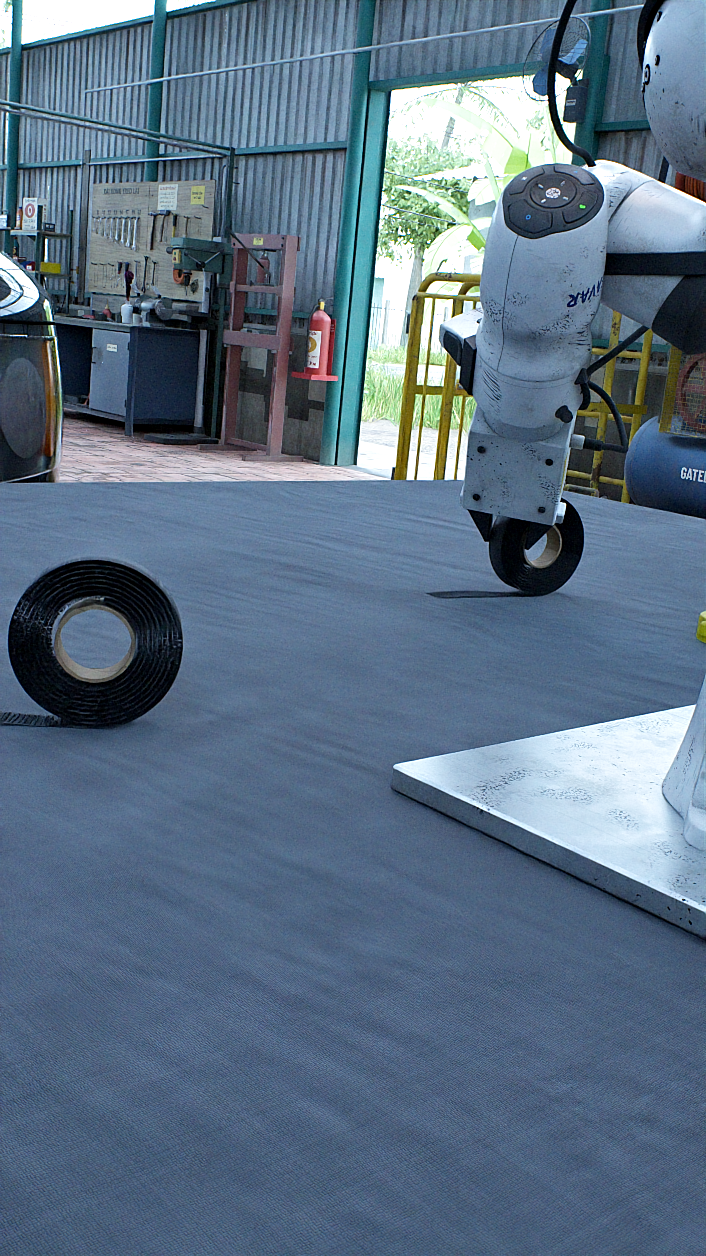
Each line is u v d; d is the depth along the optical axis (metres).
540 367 0.955
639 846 0.570
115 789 0.615
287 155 9.878
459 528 1.541
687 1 0.526
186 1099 0.380
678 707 0.852
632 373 7.432
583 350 0.965
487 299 0.938
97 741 0.679
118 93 11.735
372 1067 0.405
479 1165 0.363
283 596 1.074
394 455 10.772
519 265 0.895
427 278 6.736
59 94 12.559
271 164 10.035
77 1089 0.380
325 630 0.970
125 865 0.533
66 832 0.561
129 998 0.432
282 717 0.750
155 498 1.548
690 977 0.484
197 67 10.716
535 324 0.924
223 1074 0.394
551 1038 0.432
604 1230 0.341
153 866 0.535
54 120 9.025
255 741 0.703
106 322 10.333
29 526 1.283
